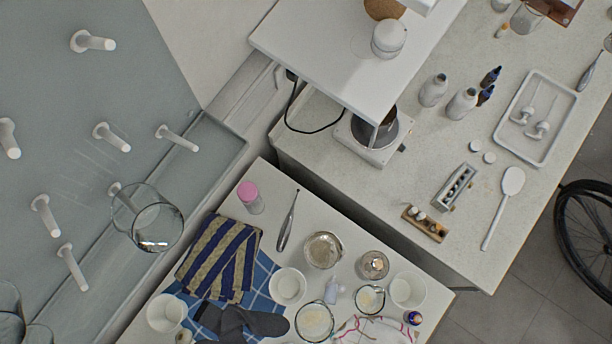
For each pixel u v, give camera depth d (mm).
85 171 599
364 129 1233
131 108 605
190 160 794
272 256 1254
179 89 686
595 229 2172
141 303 1271
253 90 892
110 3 457
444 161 1317
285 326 1209
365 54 823
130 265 753
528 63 1388
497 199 1291
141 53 552
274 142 1318
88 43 405
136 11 498
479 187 1299
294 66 818
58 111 486
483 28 1416
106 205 706
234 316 1199
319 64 819
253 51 891
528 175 1307
